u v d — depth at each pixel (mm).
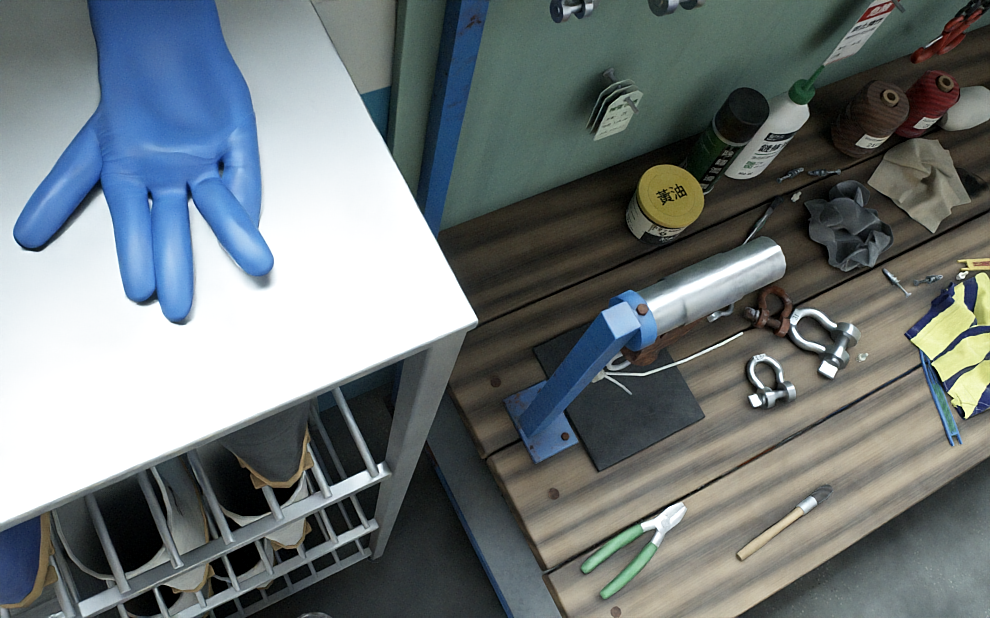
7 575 671
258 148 472
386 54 832
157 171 450
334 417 1948
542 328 1232
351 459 1922
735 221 1362
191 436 421
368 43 802
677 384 1233
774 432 1245
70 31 487
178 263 435
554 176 1274
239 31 508
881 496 1241
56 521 856
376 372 1869
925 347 1337
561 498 1150
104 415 416
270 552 1402
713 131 1234
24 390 413
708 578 1149
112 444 412
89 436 411
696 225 1345
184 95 477
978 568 2123
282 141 488
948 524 2150
